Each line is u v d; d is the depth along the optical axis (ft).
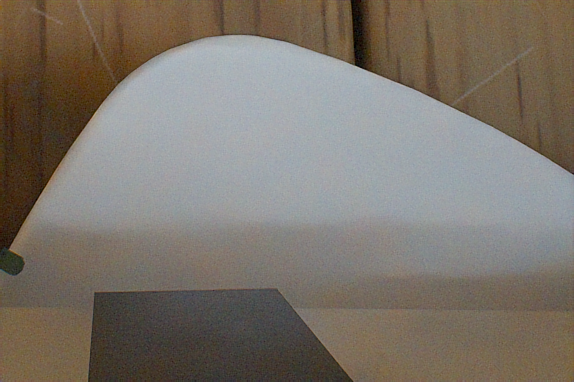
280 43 0.449
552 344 0.257
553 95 0.591
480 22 0.598
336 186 0.438
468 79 0.593
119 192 0.440
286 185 0.439
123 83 0.448
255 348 0.236
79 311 0.292
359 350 0.250
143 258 0.436
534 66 0.594
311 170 0.439
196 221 0.438
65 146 0.593
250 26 0.601
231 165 0.440
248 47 0.447
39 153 0.593
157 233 0.437
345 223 0.436
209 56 0.447
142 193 0.440
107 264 0.436
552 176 0.437
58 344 0.257
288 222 0.437
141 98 0.445
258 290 0.303
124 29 0.602
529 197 0.436
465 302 0.430
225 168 0.440
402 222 0.435
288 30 0.600
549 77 0.593
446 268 0.432
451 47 0.596
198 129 0.443
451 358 0.245
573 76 0.592
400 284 0.432
